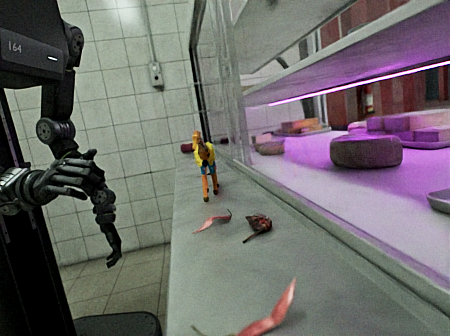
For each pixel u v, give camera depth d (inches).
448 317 7.50
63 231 78.49
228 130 36.43
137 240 82.63
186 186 31.32
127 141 78.21
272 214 18.60
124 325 37.02
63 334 32.83
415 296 8.38
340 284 10.39
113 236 33.67
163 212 82.86
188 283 12.06
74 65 33.90
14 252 27.88
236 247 14.69
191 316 9.95
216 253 14.38
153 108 78.23
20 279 28.13
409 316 8.41
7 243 27.11
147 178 80.62
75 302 60.62
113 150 77.87
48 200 17.46
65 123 35.85
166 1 75.00
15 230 28.36
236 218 18.92
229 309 10.00
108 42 73.86
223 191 26.58
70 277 72.33
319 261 12.14
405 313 8.55
